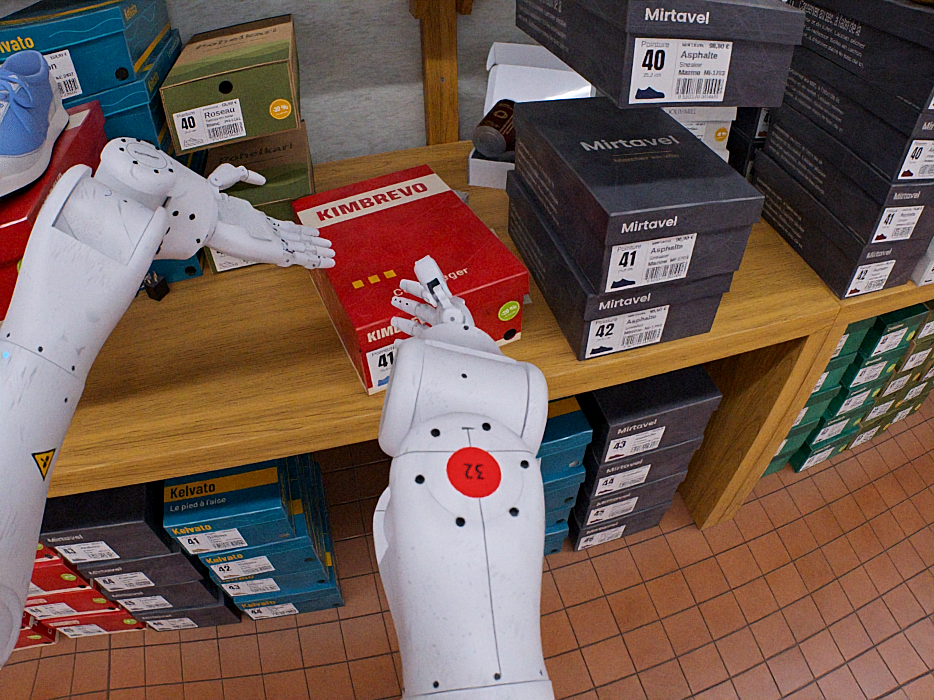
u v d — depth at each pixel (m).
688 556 1.433
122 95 0.713
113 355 0.852
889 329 1.168
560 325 0.880
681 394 1.116
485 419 0.331
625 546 1.467
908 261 0.918
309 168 1.026
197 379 0.817
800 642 1.228
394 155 1.273
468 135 1.366
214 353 0.854
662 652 1.254
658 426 1.113
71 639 1.219
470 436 0.321
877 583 1.309
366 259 0.799
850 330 1.145
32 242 0.333
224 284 0.969
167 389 0.803
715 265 0.759
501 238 1.045
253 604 1.236
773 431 1.181
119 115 0.736
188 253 0.502
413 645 0.273
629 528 1.450
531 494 0.309
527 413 0.358
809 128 0.901
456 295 0.745
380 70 1.195
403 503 0.292
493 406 0.357
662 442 1.176
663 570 1.410
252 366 0.835
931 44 0.613
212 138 0.815
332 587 1.258
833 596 1.302
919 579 1.300
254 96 0.791
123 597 1.099
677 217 0.674
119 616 1.176
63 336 0.338
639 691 1.188
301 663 1.245
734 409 1.243
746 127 1.091
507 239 1.043
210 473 1.017
